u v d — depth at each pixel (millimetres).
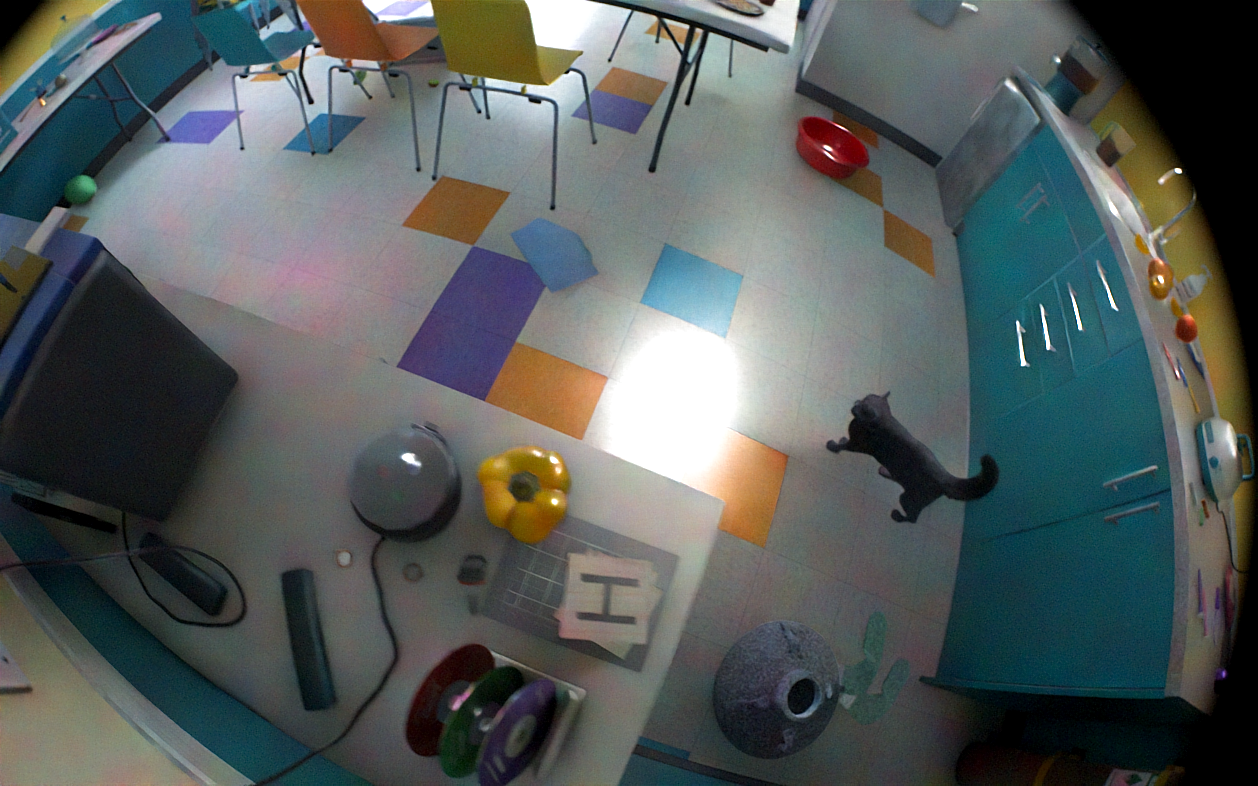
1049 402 961
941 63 1338
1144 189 732
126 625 421
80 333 274
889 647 1207
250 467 507
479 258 1499
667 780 879
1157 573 471
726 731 989
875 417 1099
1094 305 783
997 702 1046
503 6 857
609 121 1751
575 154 1671
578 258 1504
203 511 490
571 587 414
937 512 1333
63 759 176
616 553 499
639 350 1426
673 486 524
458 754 366
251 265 1477
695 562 502
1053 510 865
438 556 492
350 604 473
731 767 1109
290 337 556
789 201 1673
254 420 523
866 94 1765
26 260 249
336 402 534
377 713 444
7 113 872
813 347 1470
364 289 1452
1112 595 589
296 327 1407
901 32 1321
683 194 1634
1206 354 541
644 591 416
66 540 463
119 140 1716
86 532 469
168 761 264
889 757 1111
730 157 1727
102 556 310
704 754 1119
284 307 1427
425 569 488
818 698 919
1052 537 844
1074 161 779
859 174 1791
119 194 1630
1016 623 879
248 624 459
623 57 1946
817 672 961
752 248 1575
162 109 1863
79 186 1486
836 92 1854
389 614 473
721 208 1625
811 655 987
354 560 486
